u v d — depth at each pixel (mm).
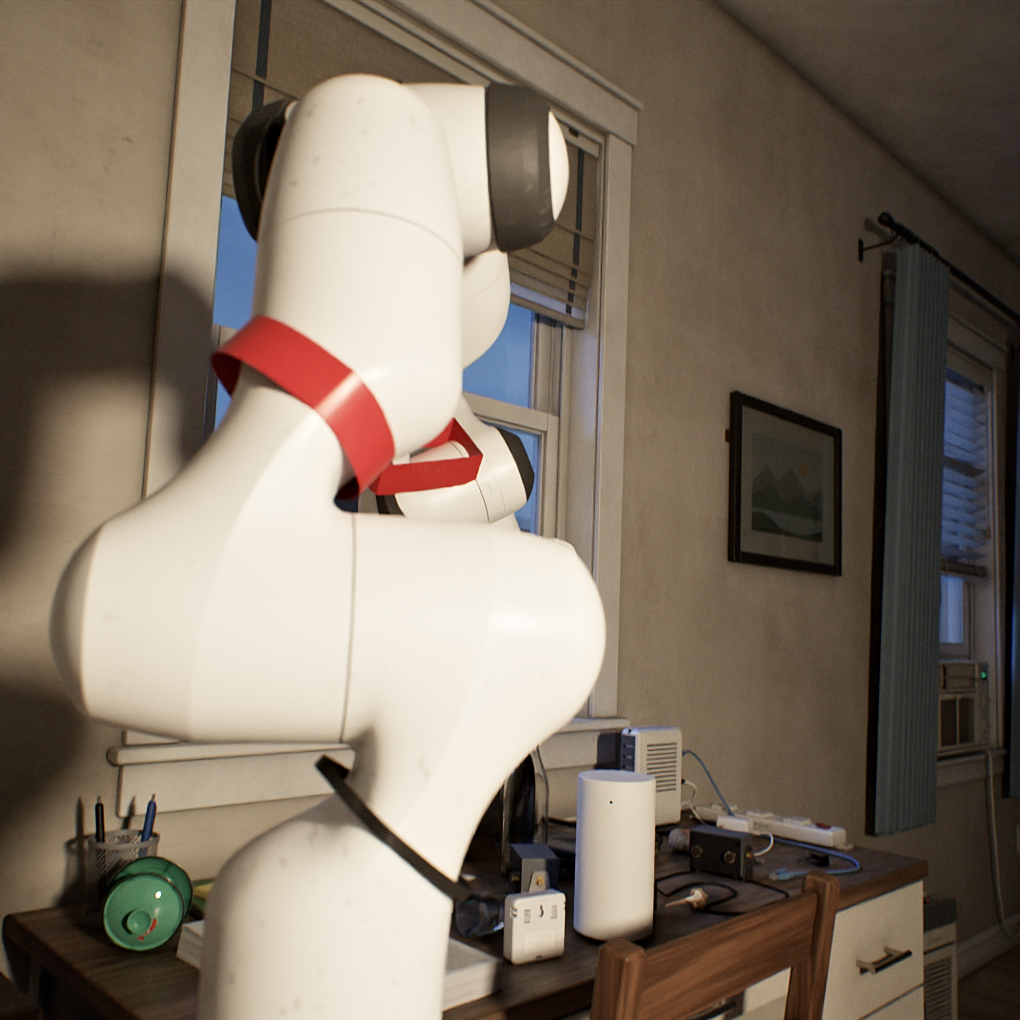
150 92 1345
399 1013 397
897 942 1529
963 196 3406
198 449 1351
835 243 2818
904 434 2755
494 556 430
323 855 398
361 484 467
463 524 451
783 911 960
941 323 2926
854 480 2829
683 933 1169
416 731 406
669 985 818
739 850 1426
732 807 1860
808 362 2665
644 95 2179
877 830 2644
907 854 2957
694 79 2328
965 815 3299
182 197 1353
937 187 3346
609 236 2035
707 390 2301
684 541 2203
